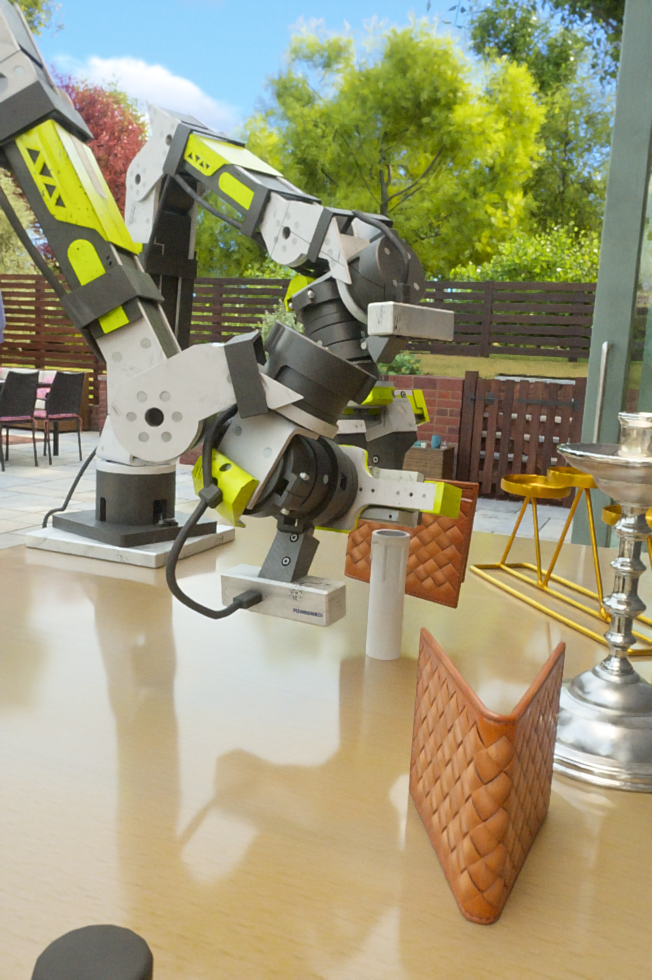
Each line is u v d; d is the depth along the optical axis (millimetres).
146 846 399
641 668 678
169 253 921
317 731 531
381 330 671
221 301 11214
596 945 347
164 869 382
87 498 6316
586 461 487
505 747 342
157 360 506
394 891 375
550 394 7036
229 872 382
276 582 563
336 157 31272
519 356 10225
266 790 456
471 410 7308
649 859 410
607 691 514
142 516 967
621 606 513
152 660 637
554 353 9665
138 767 473
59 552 952
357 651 681
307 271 784
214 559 959
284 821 426
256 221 769
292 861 393
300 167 26528
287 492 515
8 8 508
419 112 27730
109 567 899
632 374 8606
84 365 12193
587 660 690
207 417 530
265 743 511
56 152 484
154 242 901
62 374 7867
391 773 482
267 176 825
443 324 718
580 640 740
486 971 328
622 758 488
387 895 372
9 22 495
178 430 507
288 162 26060
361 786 466
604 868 401
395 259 701
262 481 515
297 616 557
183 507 1267
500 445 7252
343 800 450
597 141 31659
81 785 451
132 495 960
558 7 14115
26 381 7479
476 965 331
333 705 573
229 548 1017
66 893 361
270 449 516
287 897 367
